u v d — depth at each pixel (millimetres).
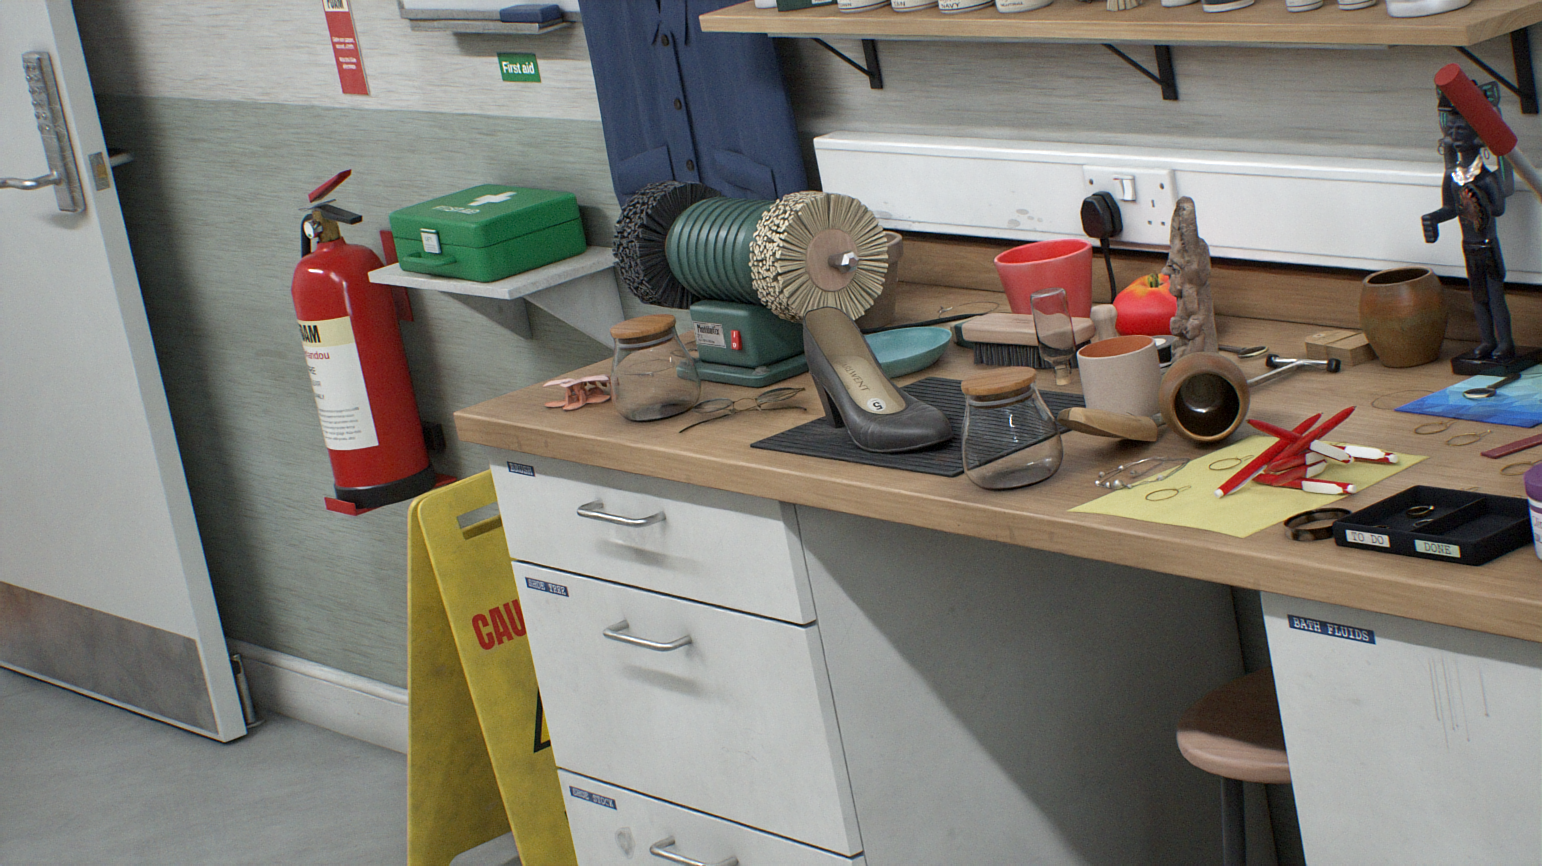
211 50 6159
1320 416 3680
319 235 5791
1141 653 4408
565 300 5329
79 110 6282
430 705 5550
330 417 5824
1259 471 3649
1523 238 3867
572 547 4489
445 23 5418
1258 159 4174
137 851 6105
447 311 5792
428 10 5542
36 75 6281
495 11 5394
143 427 6421
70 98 6271
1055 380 4180
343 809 6111
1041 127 4508
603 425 4372
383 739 6374
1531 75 3845
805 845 4275
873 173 4730
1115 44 4355
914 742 4234
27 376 6752
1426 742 3373
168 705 6684
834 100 4826
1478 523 3394
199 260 6424
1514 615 3202
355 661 6405
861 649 4180
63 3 6248
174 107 6327
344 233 5982
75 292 6478
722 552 4224
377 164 5830
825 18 4490
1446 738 3351
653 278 4537
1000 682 4294
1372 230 4041
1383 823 3454
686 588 4309
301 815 6122
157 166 6445
